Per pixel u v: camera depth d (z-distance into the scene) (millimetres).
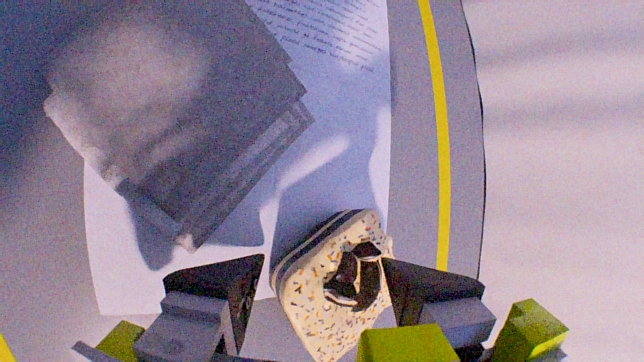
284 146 142
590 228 201
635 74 115
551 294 247
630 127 137
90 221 87
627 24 101
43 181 71
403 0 217
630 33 101
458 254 296
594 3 135
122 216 97
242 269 96
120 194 88
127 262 97
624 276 142
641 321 95
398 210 211
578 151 214
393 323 220
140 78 89
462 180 289
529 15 233
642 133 121
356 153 179
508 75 285
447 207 266
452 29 284
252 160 129
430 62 241
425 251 242
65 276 77
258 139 129
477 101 325
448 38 273
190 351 52
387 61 198
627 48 113
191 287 72
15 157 60
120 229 96
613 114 159
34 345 55
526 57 255
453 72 276
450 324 61
